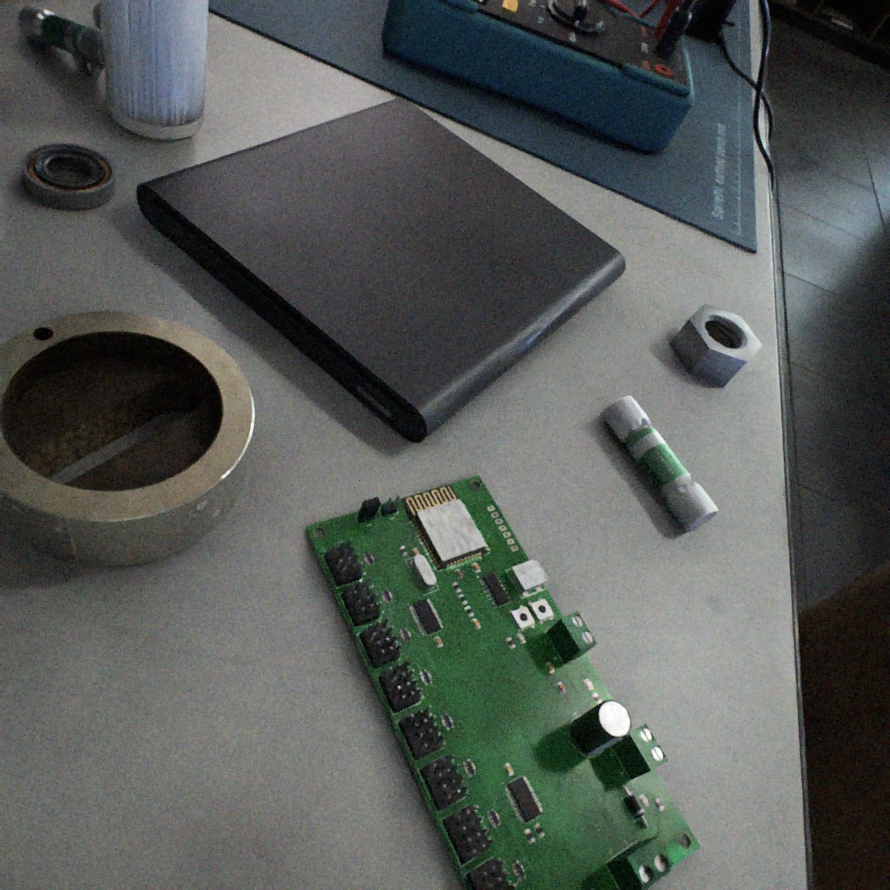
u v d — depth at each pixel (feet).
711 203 1.323
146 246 0.852
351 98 1.191
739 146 1.517
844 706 2.545
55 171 0.876
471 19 1.238
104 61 0.919
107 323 0.661
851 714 2.503
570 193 1.211
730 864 0.613
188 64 0.910
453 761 0.587
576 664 0.672
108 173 0.878
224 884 0.503
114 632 0.582
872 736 2.398
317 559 0.672
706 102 1.612
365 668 0.623
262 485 0.703
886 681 2.406
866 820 2.386
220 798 0.533
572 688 0.656
